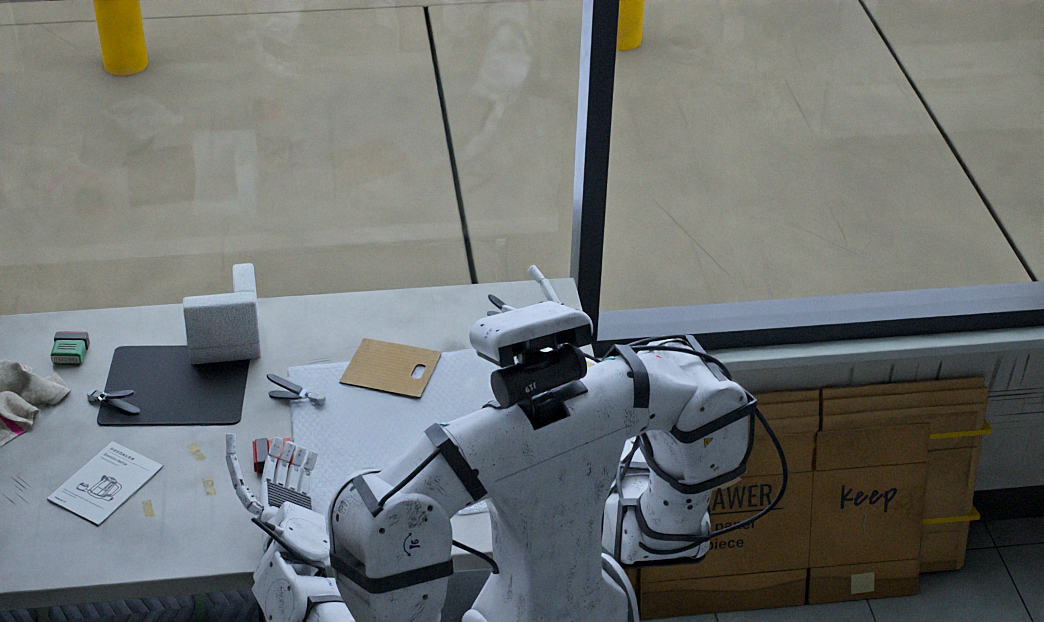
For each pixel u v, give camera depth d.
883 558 3.311
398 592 1.787
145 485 2.452
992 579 3.395
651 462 2.089
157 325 2.753
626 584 2.091
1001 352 3.206
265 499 2.318
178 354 2.689
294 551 2.165
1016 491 3.477
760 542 3.258
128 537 2.367
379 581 1.772
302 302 2.811
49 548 2.347
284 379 2.599
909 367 3.199
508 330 1.810
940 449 3.256
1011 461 3.418
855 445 3.206
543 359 1.861
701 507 2.105
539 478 1.886
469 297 2.831
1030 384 3.276
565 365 1.870
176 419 2.564
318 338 2.734
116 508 2.409
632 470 2.304
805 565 3.292
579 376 1.888
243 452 2.513
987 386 3.217
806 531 3.263
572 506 1.940
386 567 1.775
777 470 3.203
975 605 3.338
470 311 2.800
